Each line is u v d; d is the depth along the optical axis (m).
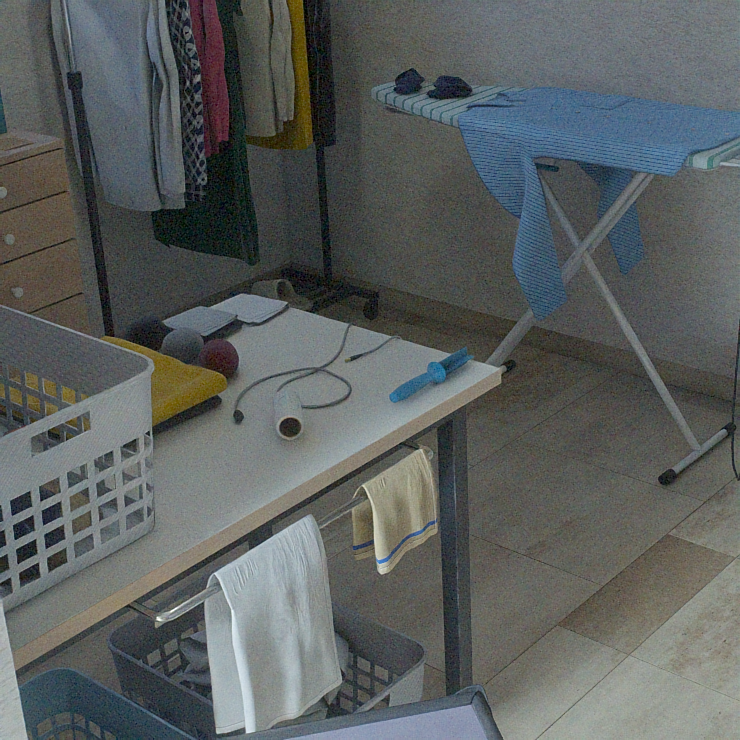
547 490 3.708
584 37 4.029
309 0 4.224
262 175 4.969
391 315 4.865
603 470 3.792
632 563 3.369
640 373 4.312
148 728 2.538
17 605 1.891
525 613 3.203
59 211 3.782
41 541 1.884
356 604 3.269
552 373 4.369
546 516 3.588
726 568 3.330
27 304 3.776
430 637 3.137
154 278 4.697
